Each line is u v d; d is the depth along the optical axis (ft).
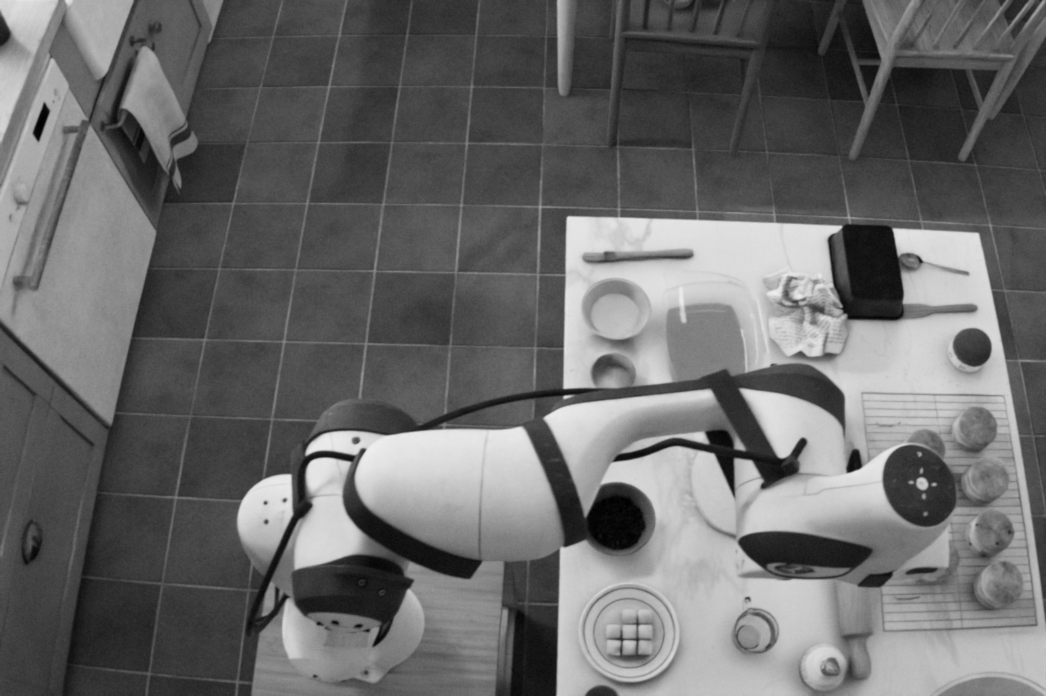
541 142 9.357
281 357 8.343
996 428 4.604
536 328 8.455
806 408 2.560
